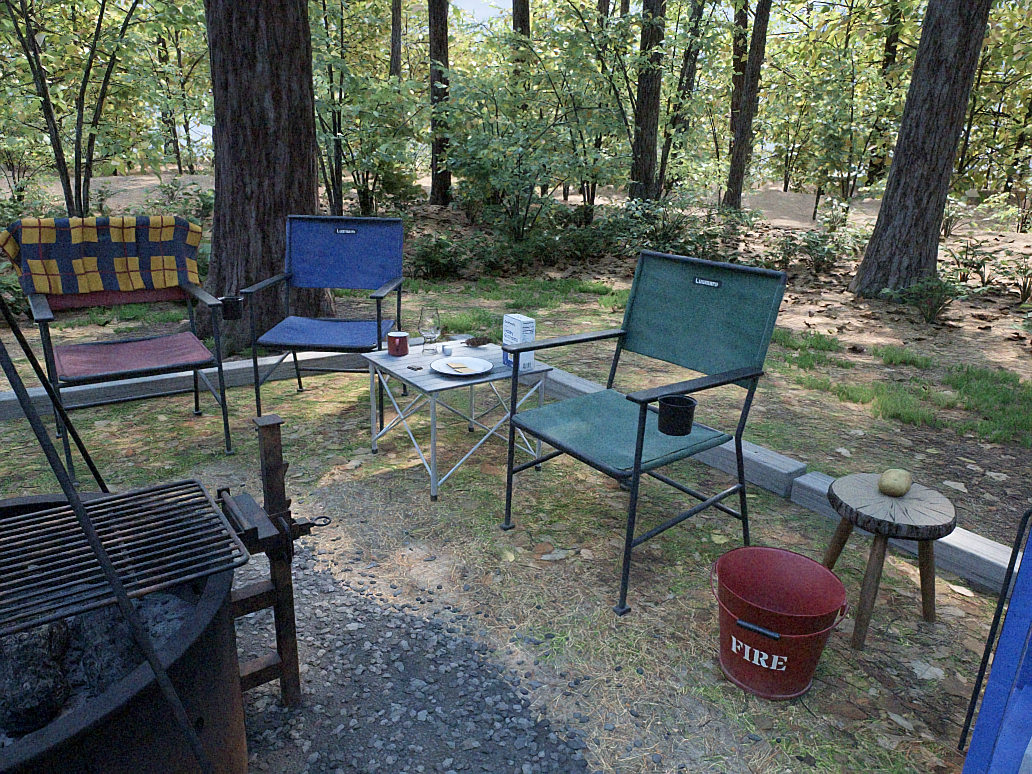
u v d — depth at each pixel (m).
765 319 1.982
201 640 1.110
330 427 3.122
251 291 2.872
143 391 3.399
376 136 10.614
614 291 6.542
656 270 2.320
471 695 1.585
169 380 3.455
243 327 4.259
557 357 4.361
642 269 2.355
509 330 2.583
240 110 4.037
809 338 5.047
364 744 1.444
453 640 1.763
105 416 3.175
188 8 7.673
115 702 0.946
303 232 3.341
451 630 1.797
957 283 6.004
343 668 1.654
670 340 2.264
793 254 8.016
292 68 4.049
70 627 1.409
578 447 1.987
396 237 3.320
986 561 2.045
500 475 2.697
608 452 1.952
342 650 1.711
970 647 1.792
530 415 2.176
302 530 1.442
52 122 7.473
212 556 1.296
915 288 5.599
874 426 3.340
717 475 2.750
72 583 1.116
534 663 1.689
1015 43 19.562
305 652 1.706
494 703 1.560
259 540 1.298
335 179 8.238
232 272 4.277
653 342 2.312
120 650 1.233
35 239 2.666
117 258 2.841
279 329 3.132
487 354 2.782
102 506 1.366
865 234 8.717
